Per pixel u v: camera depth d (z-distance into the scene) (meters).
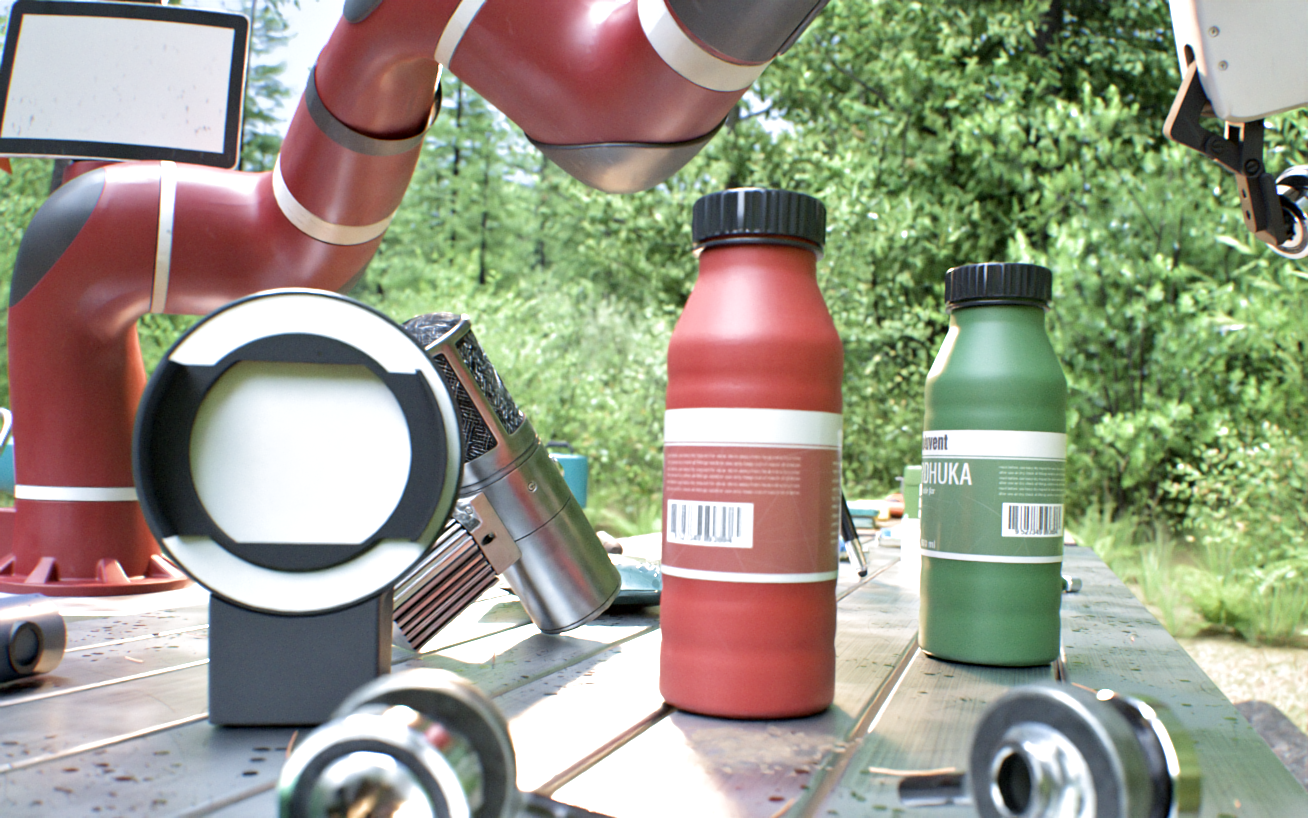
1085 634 0.649
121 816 0.266
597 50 0.653
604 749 0.360
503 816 0.236
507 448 0.538
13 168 11.885
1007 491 0.523
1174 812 0.234
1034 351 0.531
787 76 12.619
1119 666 0.540
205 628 0.586
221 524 0.369
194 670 0.462
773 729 0.383
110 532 0.936
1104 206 9.396
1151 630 0.674
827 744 0.369
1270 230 0.563
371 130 0.775
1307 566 4.527
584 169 0.704
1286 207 0.565
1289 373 6.915
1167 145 9.232
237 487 0.370
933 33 10.433
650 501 8.723
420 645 0.520
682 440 0.409
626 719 0.397
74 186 0.862
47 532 0.910
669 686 0.414
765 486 0.396
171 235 0.883
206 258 0.904
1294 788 0.321
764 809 0.297
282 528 0.373
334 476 0.377
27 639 0.400
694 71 0.615
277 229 0.907
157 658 0.485
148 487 0.347
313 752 0.214
